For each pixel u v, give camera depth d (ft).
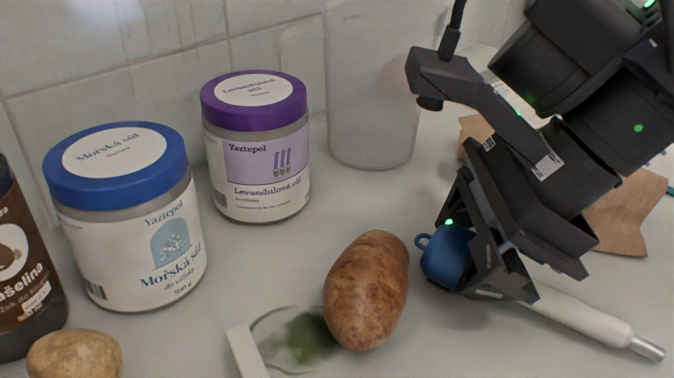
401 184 1.605
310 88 1.944
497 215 0.990
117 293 1.094
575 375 1.038
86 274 1.091
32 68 1.200
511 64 0.935
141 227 1.009
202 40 1.506
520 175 1.003
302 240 1.373
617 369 1.051
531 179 1.004
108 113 1.387
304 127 1.328
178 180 1.046
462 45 2.671
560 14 0.852
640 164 0.945
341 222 1.440
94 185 0.946
